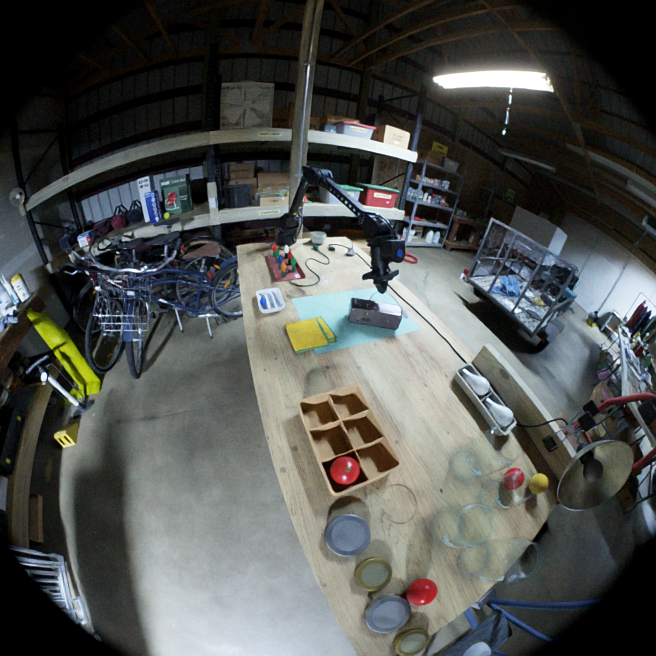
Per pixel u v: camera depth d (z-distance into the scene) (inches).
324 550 11.03
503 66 50.80
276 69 62.36
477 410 20.96
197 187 97.77
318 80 73.68
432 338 29.52
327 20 40.37
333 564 10.20
